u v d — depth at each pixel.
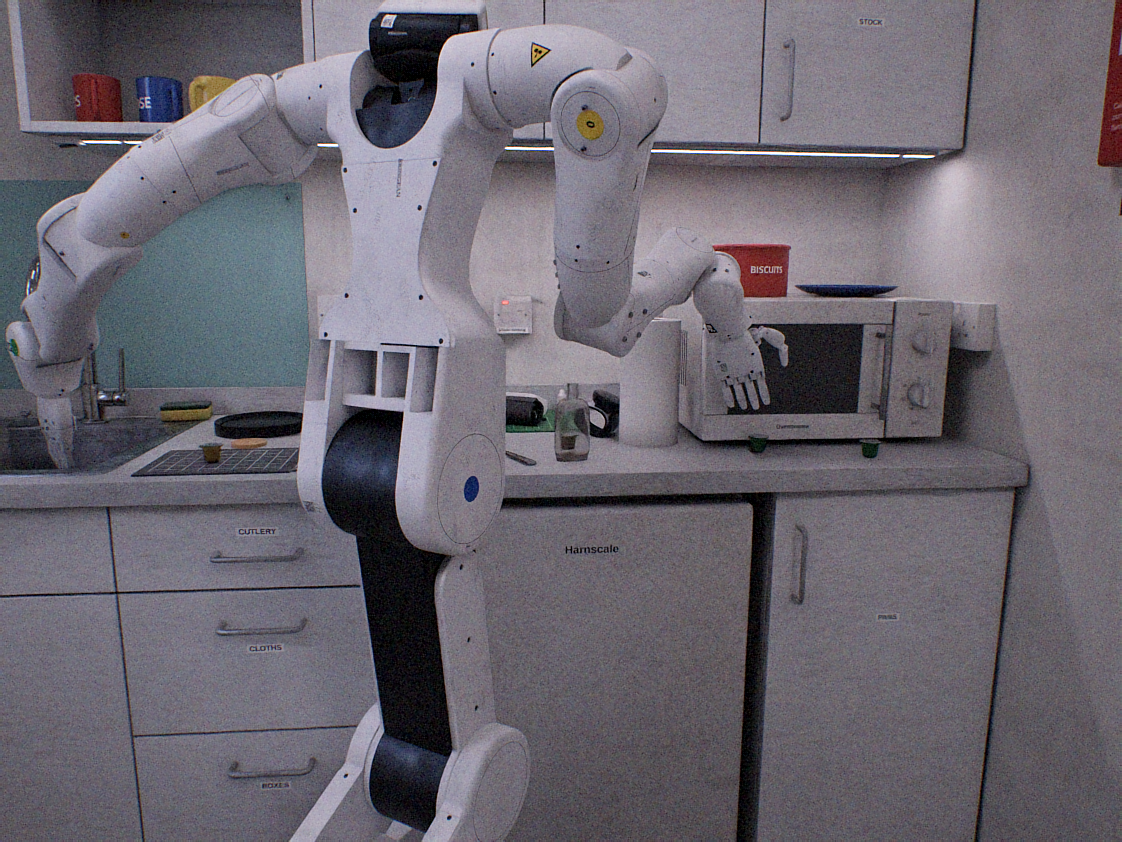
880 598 1.403
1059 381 1.294
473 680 1.017
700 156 1.658
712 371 1.443
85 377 1.652
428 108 0.870
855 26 1.469
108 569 1.267
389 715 1.038
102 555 1.262
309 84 0.944
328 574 1.302
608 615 1.356
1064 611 1.289
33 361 1.251
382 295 0.901
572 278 0.908
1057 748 1.307
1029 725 1.375
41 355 1.219
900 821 1.492
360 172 0.909
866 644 1.417
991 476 1.354
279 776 1.318
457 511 0.894
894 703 1.445
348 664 1.334
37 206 1.684
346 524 0.932
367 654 1.333
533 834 1.419
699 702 1.402
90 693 1.301
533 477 1.279
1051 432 1.314
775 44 1.462
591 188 0.833
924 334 1.445
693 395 1.525
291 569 1.295
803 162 1.739
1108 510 1.194
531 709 1.374
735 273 1.246
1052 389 1.311
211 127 0.954
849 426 1.487
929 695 1.449
